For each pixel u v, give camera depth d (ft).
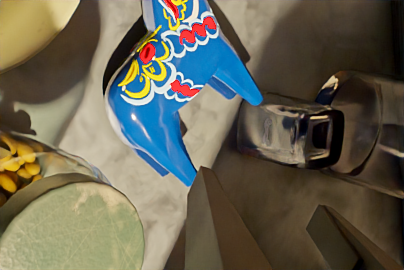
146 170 1.367
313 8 1.632
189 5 1.238
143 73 1.190
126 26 1.261
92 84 1.234
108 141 1.286
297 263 1.802
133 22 1.270
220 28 1.430
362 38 1.800
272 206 1.677
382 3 1.833
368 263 0.548
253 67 1.526
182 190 1.449
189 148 1.438
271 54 1.559
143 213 1.385
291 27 1.589
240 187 1.578
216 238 0.438
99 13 1.214
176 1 1.219
